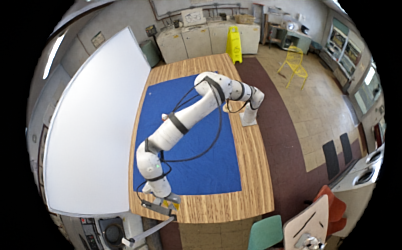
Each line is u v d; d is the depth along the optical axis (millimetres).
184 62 1445
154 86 1297
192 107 306
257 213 588
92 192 388
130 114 1031
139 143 964
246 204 637
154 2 1533
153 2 1523
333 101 1680
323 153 1287
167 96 1173
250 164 764
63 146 254
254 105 663
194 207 675
